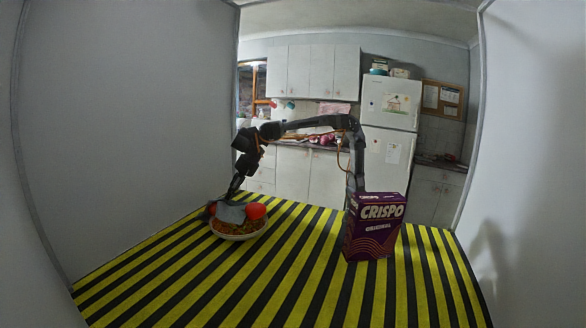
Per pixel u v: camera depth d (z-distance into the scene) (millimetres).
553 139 201
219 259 593
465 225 637
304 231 768
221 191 1032
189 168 806
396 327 367
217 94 871
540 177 250
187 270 530
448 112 2098
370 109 1928
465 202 675
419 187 2042
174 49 596
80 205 400
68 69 290
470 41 1559
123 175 533
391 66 2240
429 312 387
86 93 363
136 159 570
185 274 514
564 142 164
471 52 1661
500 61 387
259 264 588
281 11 1944
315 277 544
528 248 256
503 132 427
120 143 505
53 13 176
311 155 2451
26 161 235
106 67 395
